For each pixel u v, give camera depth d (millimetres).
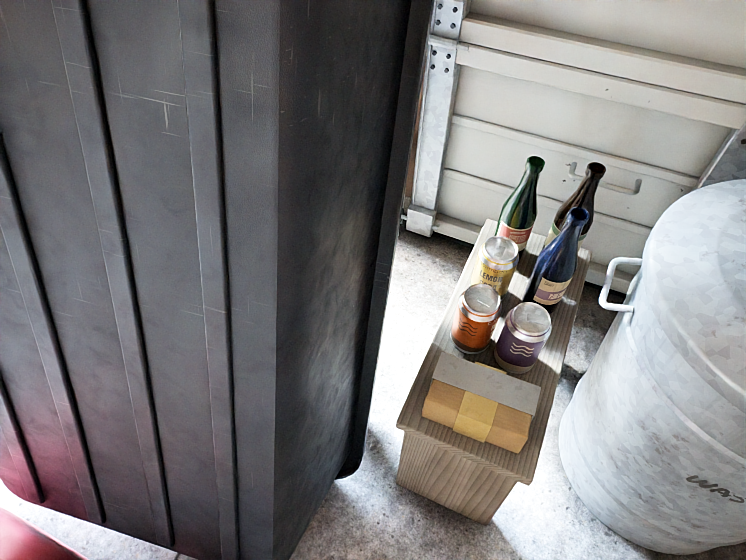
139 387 647
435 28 1052
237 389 614
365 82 548
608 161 1131
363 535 1014
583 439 979
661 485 817
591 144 1127
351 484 1072
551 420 1162
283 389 610
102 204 516
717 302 641
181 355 610
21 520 861
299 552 995
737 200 751
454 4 1004
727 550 1011
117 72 448
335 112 500
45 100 482
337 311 687
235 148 455
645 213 1192
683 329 635
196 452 699
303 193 492
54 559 805
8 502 1046
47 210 549
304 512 832
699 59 933
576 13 961
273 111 429
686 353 634
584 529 1027
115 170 501
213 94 427
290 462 699
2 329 672
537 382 851
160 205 508
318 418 750
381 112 620
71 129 490
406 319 1320
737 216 724
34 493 856
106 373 663
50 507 884
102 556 989
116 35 432
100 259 565
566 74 1012
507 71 1056
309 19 412
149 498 774
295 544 838
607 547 1009
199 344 592
